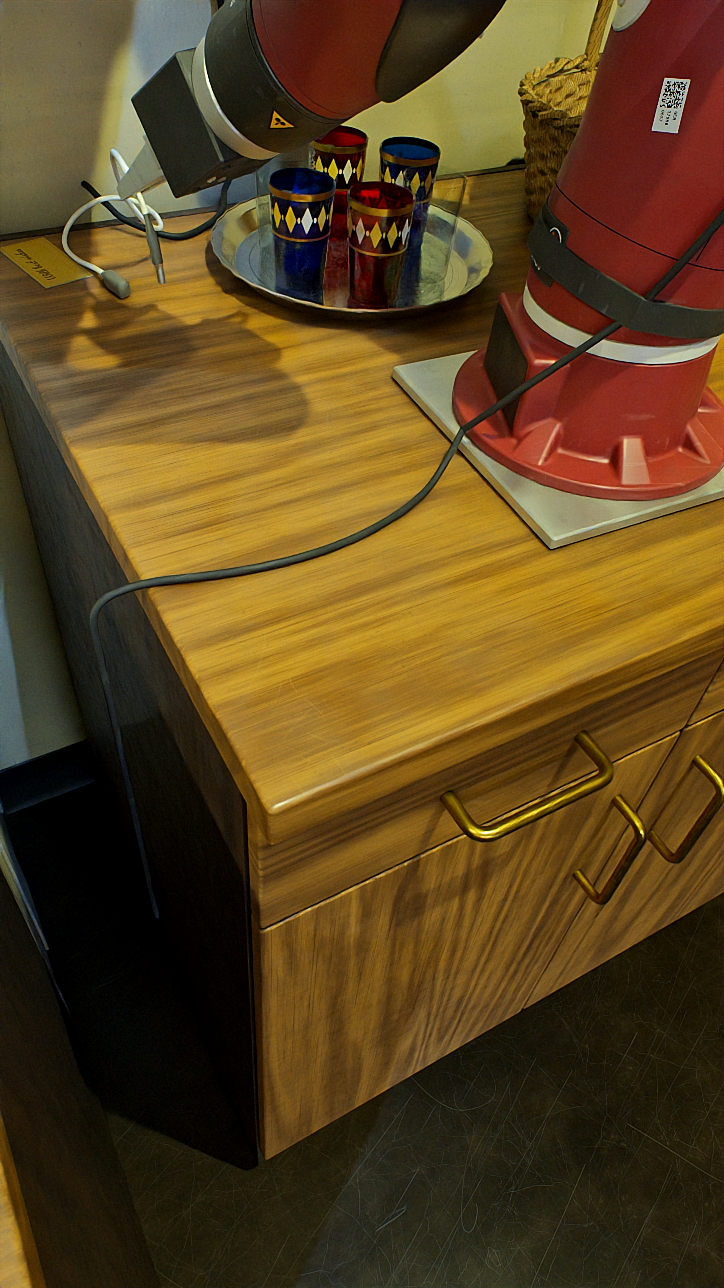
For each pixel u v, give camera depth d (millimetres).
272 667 485
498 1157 1136
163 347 703
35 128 791
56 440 648
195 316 740
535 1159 1138
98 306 739
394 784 468
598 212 513
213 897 692
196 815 634
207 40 476
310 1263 1045
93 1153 746
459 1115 1166
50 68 766
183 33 797
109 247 814
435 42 402
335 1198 1092
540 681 493
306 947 622
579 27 984
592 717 592
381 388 686
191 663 483
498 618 524
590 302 538
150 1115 1138
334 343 727
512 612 529
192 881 777
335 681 482
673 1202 1116
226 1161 1110
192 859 730
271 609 515
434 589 537
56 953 1270
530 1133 1158
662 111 468
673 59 457
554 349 576
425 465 622
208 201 913
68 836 1397
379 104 932
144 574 527
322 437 636
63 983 1243
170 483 587
